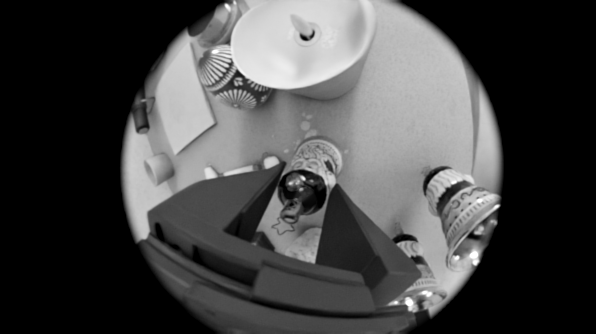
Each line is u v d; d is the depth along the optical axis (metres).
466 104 0.106
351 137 0.156
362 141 0.155
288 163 0.187
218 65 0.080
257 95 0.119
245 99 0.114
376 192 0.175
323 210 0.205
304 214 0.108
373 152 0.157
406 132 0.139
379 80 0.125
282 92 0.152
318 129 0.160
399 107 0.131
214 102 0.174
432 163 0.144
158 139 0.240
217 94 0.100
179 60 0.148
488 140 0.154
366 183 0.173
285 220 0.087
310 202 0.095
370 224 0.066
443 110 0.118
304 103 0.152
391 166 0.158
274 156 0.177
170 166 0.250
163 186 0.298
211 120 0.178
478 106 0.144
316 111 0.153
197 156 0.223
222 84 0.092
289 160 0.184
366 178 0.171
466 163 0.131
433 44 0.093
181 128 0.198
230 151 0.201
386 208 0.181
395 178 0.162
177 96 0.175
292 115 0.160
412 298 0.105
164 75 0.163
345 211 0.079
